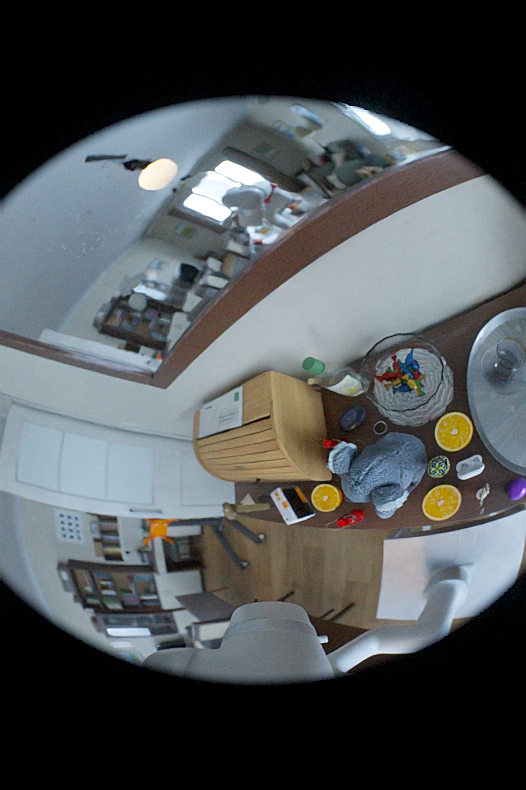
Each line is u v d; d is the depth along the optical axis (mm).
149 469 1243
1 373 436
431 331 363
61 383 584
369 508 369
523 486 109
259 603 112
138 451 1250
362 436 450
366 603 621
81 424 1041
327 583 933
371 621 468
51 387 608
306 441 461
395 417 400
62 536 1332
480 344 257
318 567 1068
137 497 1094
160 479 1245
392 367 377
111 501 959
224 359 524
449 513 208
